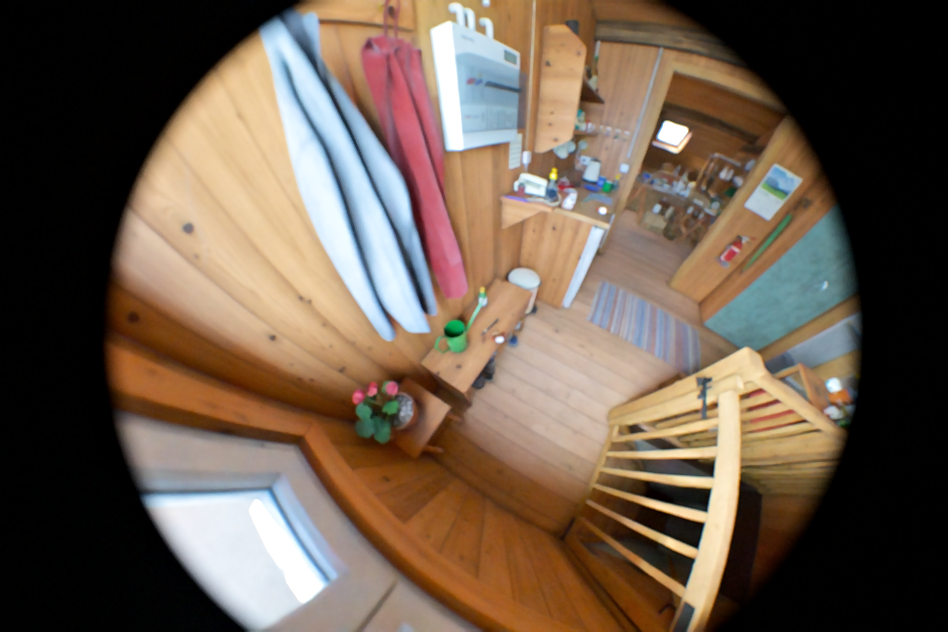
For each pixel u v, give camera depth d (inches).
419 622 5.01
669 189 89.58
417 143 13.55
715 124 59.86
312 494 9.48
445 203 22.10
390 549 9.42
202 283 6.72
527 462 42.60
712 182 105.35
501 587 10.74
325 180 8.11
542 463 42.16
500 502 37.64
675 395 25.05
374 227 12.63
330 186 8.47
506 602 8.47
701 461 34.30
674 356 54.50
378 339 26.28
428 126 13.73
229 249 7.63
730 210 36.86
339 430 22.20
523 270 58.22
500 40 12.31
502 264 52.36
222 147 4.43
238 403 9.29
